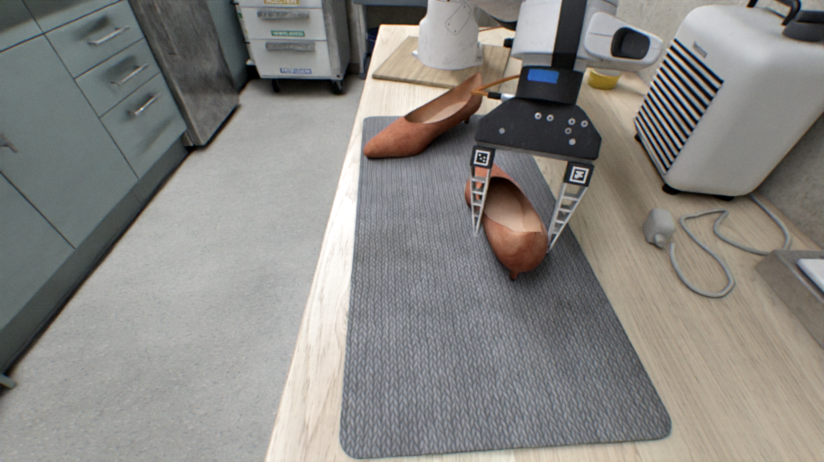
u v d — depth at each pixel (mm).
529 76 353
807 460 309
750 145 474
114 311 1252
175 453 952
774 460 308
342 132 2135
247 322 1231
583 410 331
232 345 1171
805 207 511
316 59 2255
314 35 2157
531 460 305
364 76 2339
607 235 498
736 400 343
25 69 1077
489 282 433
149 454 950
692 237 493
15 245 1061
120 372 1102
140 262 1409
